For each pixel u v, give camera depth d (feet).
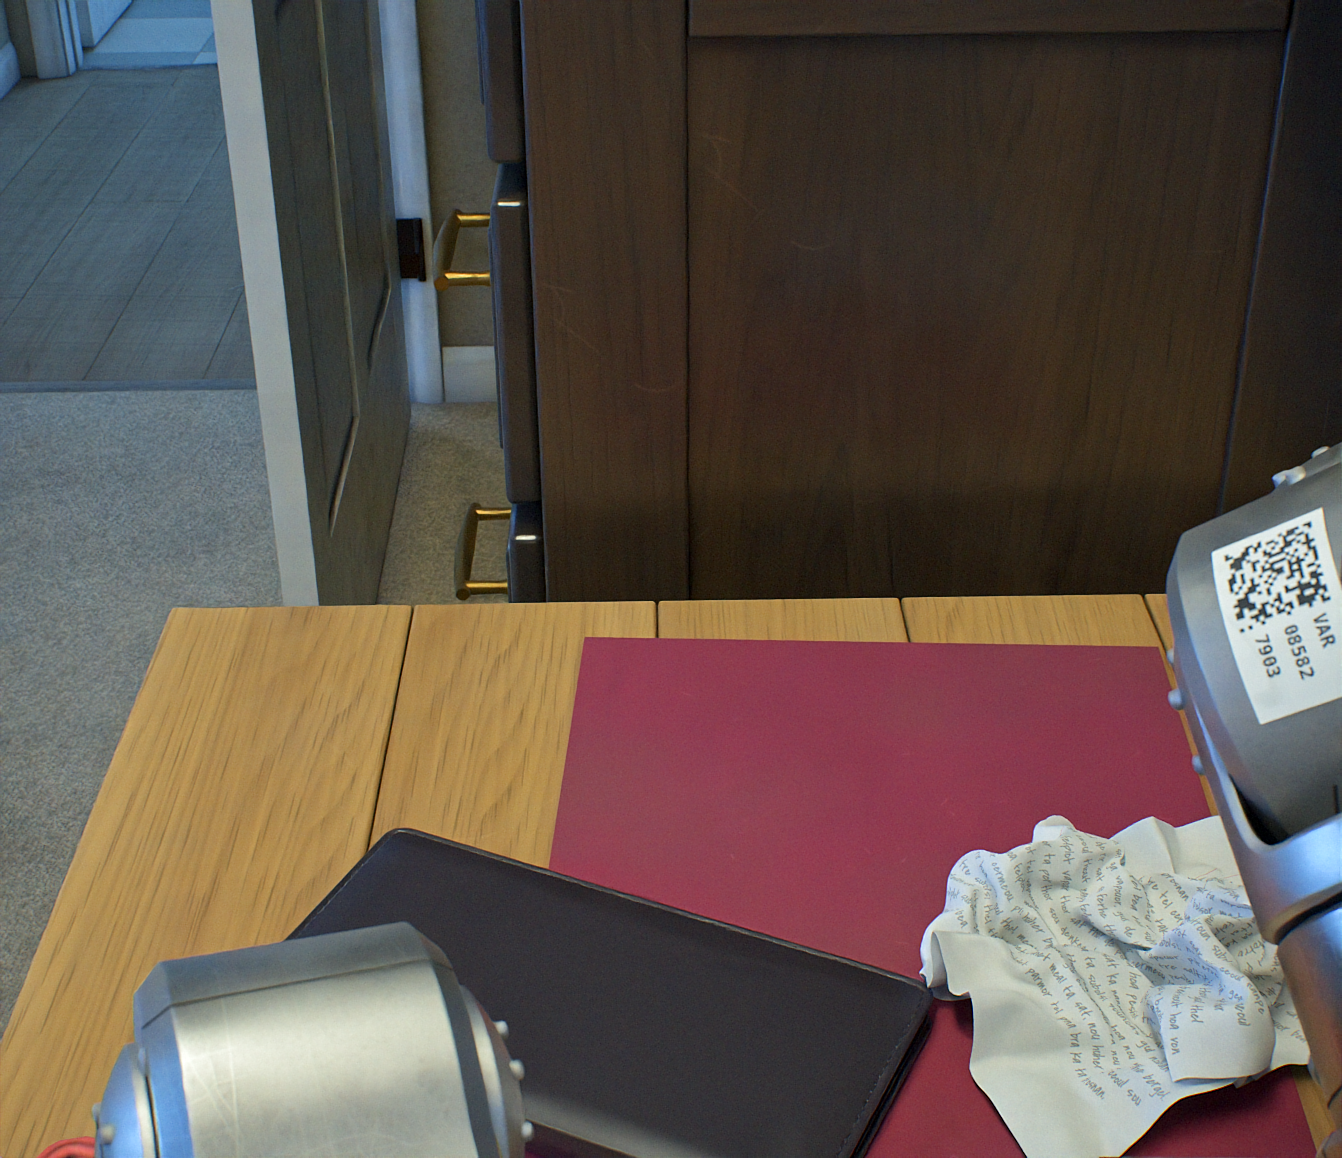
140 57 14.932
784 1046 2.221
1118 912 2.403
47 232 11.697
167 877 2.616
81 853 2.661
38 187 12.394
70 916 2.549
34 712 7.321
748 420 3.281
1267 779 0.954
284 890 2.590
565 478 3.308
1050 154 3.063
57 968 2.463
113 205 12.093
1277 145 3.041
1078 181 3.085
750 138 3.045
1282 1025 2.329
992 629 3.132
